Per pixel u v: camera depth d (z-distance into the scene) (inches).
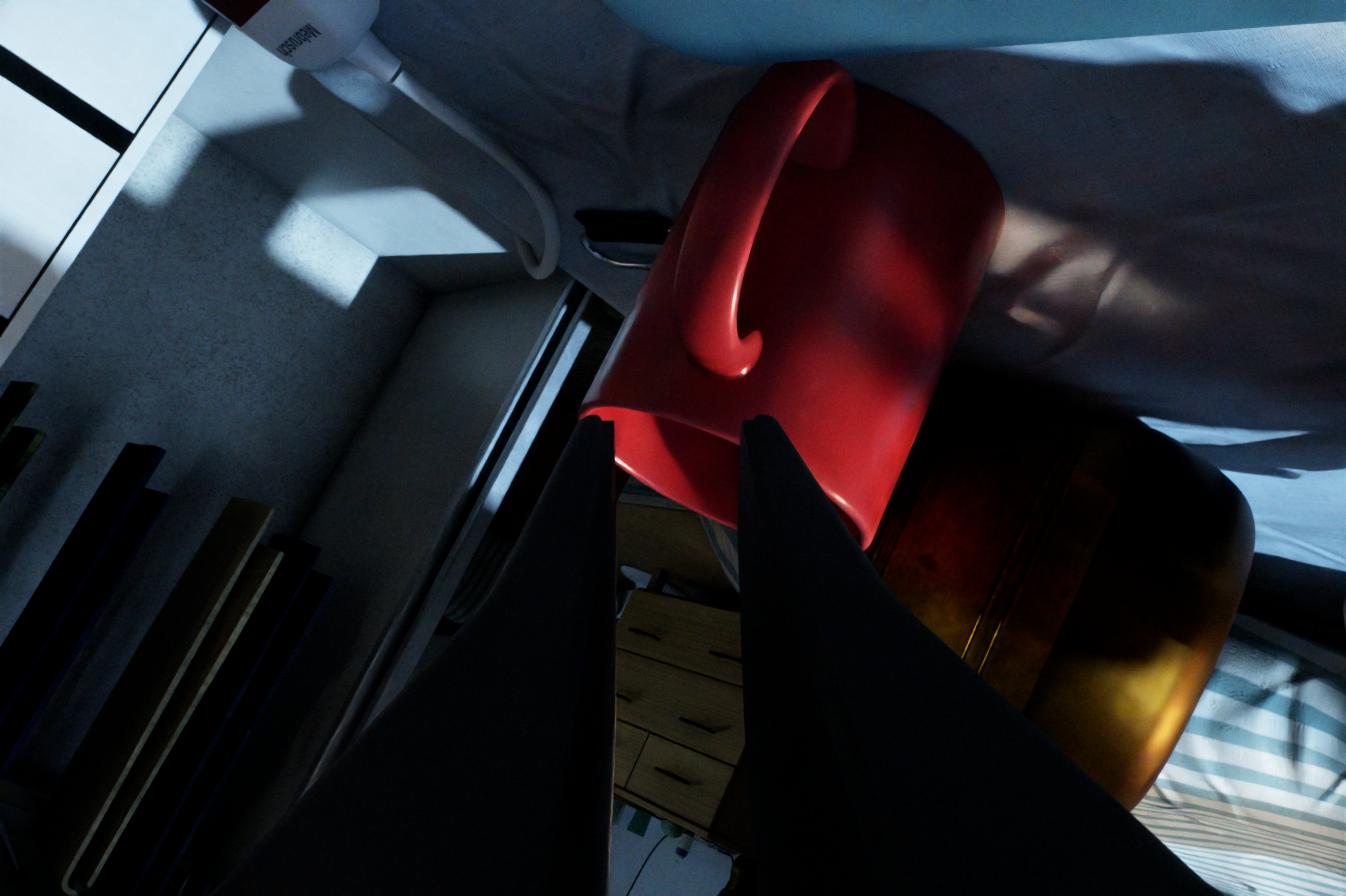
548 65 13.30
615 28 12.08
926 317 10.99
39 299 51.39
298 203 80.11
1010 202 11.90
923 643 2.74
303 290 80.54
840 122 10.59
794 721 2.92
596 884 3.20
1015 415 14.57
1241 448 14.54
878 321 10.63
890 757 2.39
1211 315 12.20
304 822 2.21
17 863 54.33
